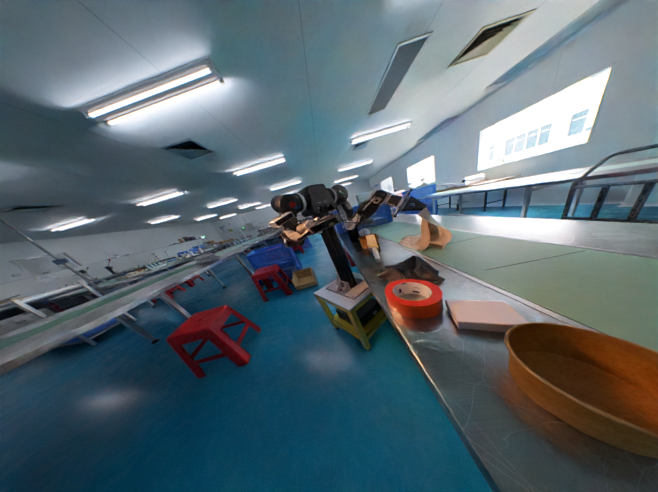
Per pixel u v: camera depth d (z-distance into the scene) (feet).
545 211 7.911
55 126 4.488
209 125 5.999
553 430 0.485
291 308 5.113
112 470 2.226
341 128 8.853
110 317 2.857
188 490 1.867
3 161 5.224
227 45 3.621
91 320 2.710
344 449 1.873
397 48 4.767
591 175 4.022
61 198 8.622
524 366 0.505
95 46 3.085
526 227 1.963
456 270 1.436
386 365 2.675
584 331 0.563
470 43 5.275
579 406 0.423
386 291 1.188
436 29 4.520
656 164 3.436
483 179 11.156
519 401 0.561
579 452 0.440
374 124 9.397
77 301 8.408
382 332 3.341
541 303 0.909
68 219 12.070
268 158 10.344
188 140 6.499
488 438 0.501
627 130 5.970
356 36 4.149
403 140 13.826
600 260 1.118
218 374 3.346
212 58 3.804
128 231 22.556
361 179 31.875
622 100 5.846
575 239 1.446
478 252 1.658
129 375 3.985
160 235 26.530
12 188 6.719
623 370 0.527
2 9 2.423
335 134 9.391
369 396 2.315
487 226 2.337
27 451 2.780
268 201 29.245
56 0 2.466
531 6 4.563
